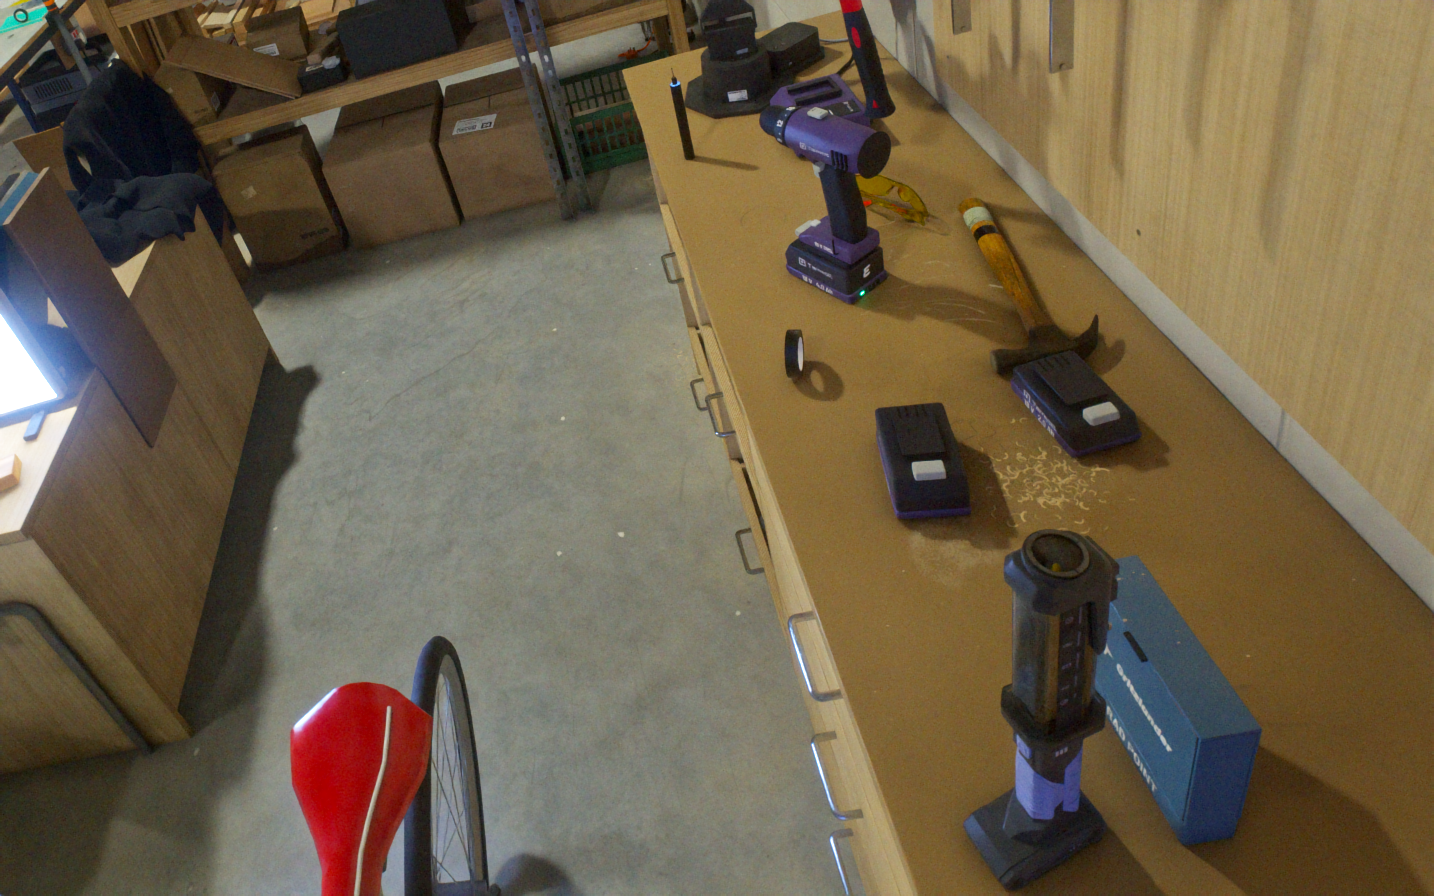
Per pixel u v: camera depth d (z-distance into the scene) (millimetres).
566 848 1699
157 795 2010
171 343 2466
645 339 2729
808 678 1059
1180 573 902
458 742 1624
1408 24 674
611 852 1673
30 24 4227
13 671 1964
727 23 1829
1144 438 1026
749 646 1905
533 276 3131
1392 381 773
